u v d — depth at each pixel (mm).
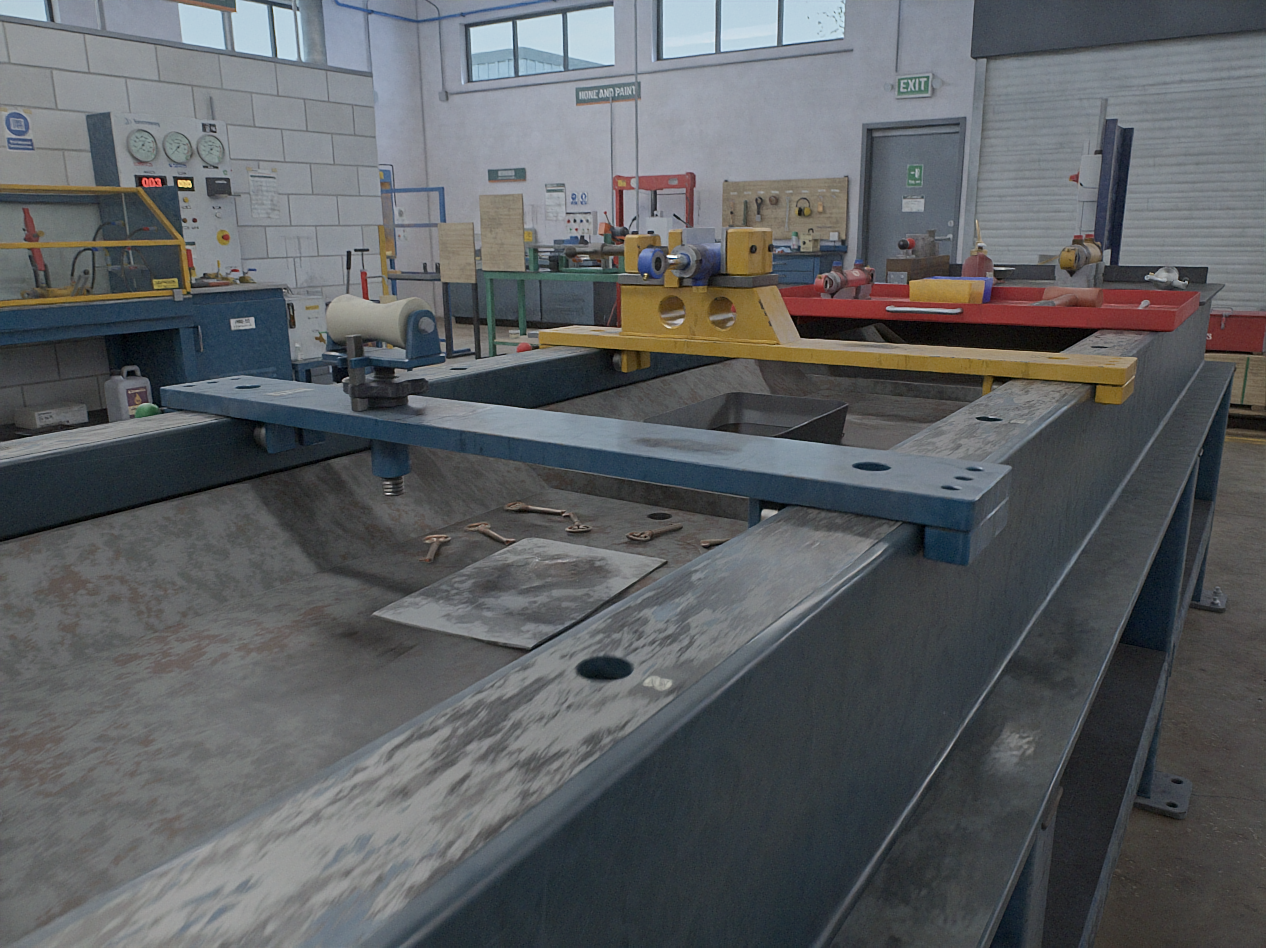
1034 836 709
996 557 885
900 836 698
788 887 543
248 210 6131
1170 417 2163
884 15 9225
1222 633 2883
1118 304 2316
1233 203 7994
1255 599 3137
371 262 7004
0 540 970
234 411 1064
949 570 749
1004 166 8892
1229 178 7982
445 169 12591
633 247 1581
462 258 8692
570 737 395
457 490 1251
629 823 384
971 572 811
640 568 1023
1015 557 958
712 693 435
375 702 749
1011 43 8508
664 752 400
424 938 290
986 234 9093
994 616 911
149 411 1150
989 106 8866
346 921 292
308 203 6494
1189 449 1861
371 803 351
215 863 319
